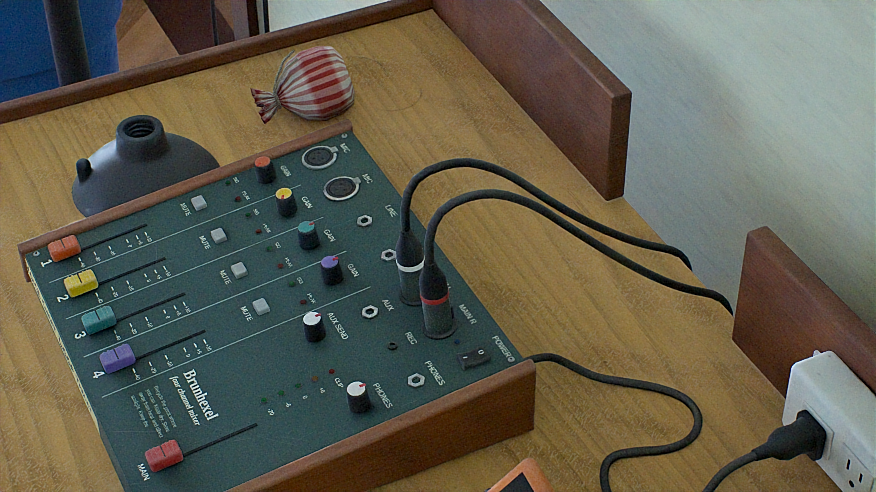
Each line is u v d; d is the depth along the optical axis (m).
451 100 1.444
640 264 1.273
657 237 1.298
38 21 2.275
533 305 1.238
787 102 1.224
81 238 1.243
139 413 1.104
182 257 1.216
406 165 1.372
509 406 1.105
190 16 3.150
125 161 1.316
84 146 1.397
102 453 1.126
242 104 1.442
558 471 1.110
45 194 1.347
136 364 1.139
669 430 1.138
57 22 1.819
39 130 1.415
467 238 1.299
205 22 3.134
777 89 1.231
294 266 1.196
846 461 1.037
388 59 1.494
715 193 1.363
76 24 1.831
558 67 1.338
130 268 1.213
